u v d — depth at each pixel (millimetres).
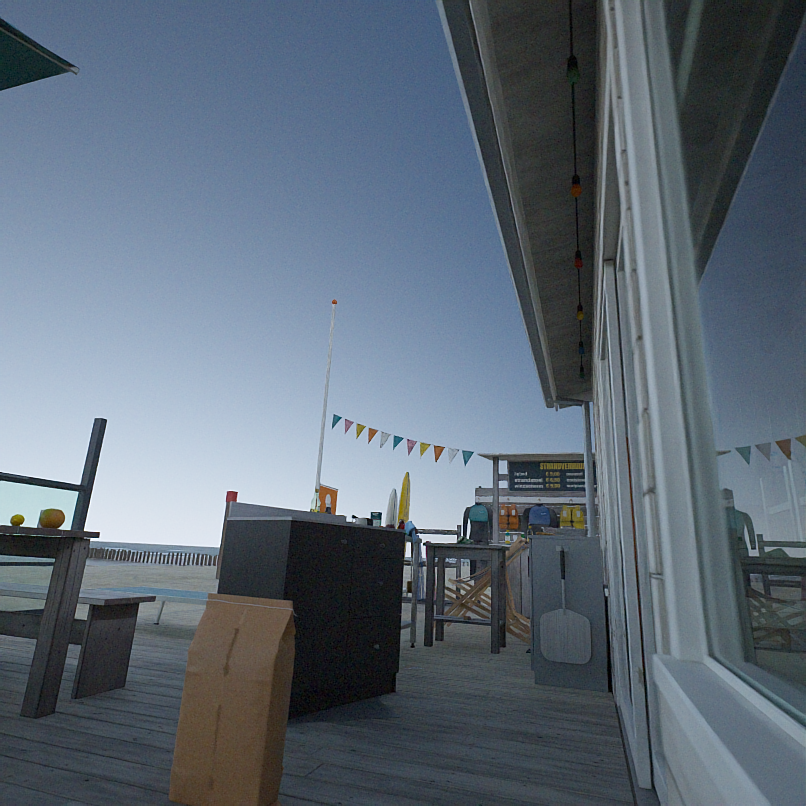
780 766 377
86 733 2084
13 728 2090
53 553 2472
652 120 1044
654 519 910
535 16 1652
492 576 4516
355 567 2799
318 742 2108
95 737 2039
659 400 905
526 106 1989
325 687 2528
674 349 907
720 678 680
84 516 4757
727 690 612
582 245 2888
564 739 2299
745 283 3568
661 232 974
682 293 944
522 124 2055
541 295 3323
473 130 1941
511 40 1745
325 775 1802
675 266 948
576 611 3365
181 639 4260
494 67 1723
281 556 2473
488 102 1821
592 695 3104
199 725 1582
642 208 1012
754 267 3419
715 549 818
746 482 4122
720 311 3938
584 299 3475
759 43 1885
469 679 3356
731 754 397
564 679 3280
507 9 1640
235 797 1508
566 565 3459
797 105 2179
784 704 506
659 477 896
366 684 2786
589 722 2567
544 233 2720
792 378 4369
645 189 1021
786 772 366
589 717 2651
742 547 2115
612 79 1250
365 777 1802
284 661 1642
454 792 1721
